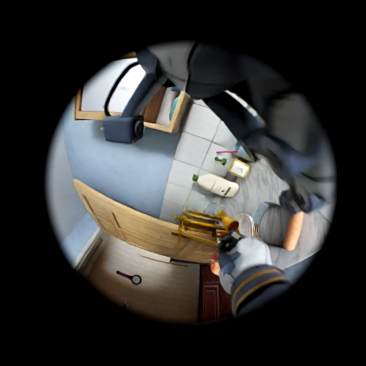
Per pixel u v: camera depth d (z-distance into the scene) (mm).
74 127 360
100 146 458
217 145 433
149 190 615
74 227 677
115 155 492
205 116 365
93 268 903
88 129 386
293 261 93
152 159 499
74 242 552
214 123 379
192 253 804
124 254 1513
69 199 610
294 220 121
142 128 54
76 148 457
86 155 493
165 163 508
